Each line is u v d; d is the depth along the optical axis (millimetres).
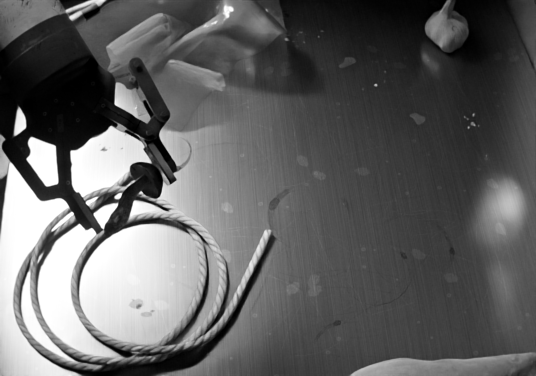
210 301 775
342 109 912
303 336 749
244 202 842
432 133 886
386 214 826
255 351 742
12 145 589
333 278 784
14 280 795
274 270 793
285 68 953
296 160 871
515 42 969
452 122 895
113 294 783
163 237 820
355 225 819
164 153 629
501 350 727
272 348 743
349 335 747
